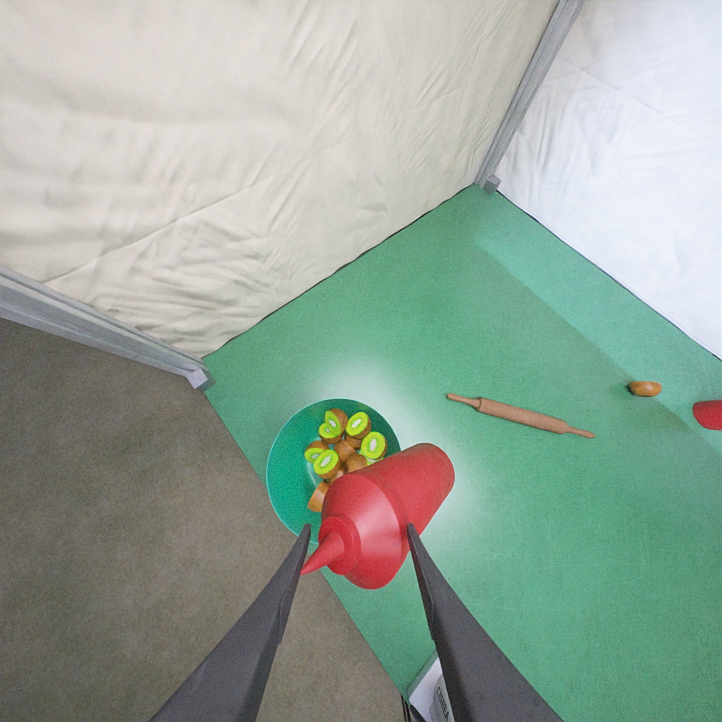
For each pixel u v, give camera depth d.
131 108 0.233
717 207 0.519
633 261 0.679
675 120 0.493
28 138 0.207
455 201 0.808
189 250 0.369
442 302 0.669
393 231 0.734
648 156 0.546
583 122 0.590
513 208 0.814
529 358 0.627
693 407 0.607
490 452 0.542
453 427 0.555
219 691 0.073
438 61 0.412
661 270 0.645
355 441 0.476
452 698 0.082
